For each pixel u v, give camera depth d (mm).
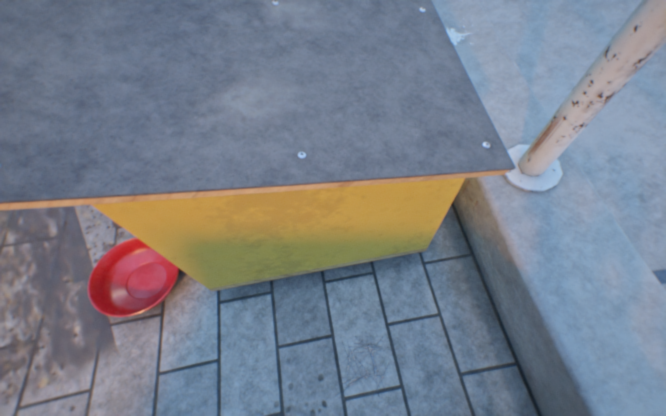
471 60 740
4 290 667
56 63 334
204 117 331
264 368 593
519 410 561
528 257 532
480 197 609
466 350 602
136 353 609
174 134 316
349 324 624
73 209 744
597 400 445
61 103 313
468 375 584
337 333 617
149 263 680
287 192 379
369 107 374
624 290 508
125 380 590
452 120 384
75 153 291
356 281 661
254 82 365
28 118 300
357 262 628
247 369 593
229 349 608
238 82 361
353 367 591
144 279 665
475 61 738
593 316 491
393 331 618
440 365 591
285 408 565
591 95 444
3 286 671
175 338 619
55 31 353
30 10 360
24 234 718
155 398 577
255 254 509
